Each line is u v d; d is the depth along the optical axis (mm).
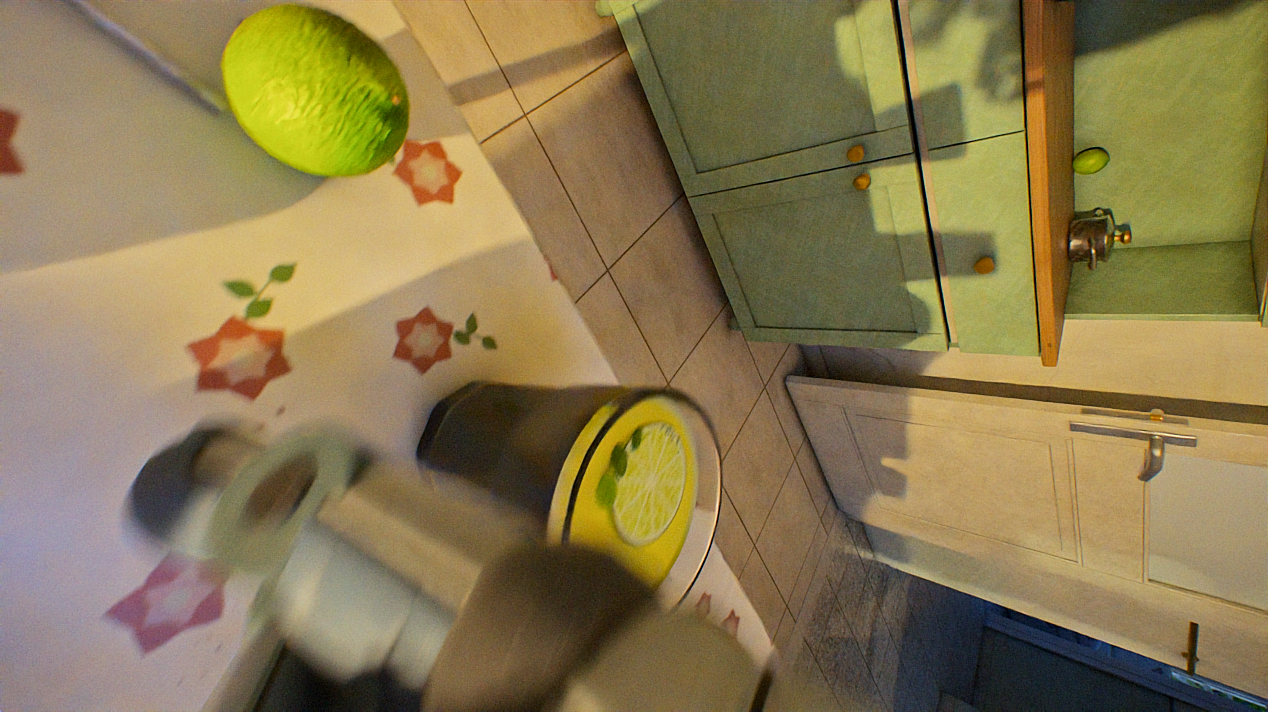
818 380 2021
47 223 167
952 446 1837
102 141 175
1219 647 2003
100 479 176
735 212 1437
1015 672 4728
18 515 165
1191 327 1398
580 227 1300
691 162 1404
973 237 1125
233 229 198
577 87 1282
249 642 62
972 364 1811
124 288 179
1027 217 1047
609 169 1368
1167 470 1487
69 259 170
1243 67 1065
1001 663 4810
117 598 180
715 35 1163
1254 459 1328
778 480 2100
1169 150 1192
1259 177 1149
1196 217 1241
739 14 1108
